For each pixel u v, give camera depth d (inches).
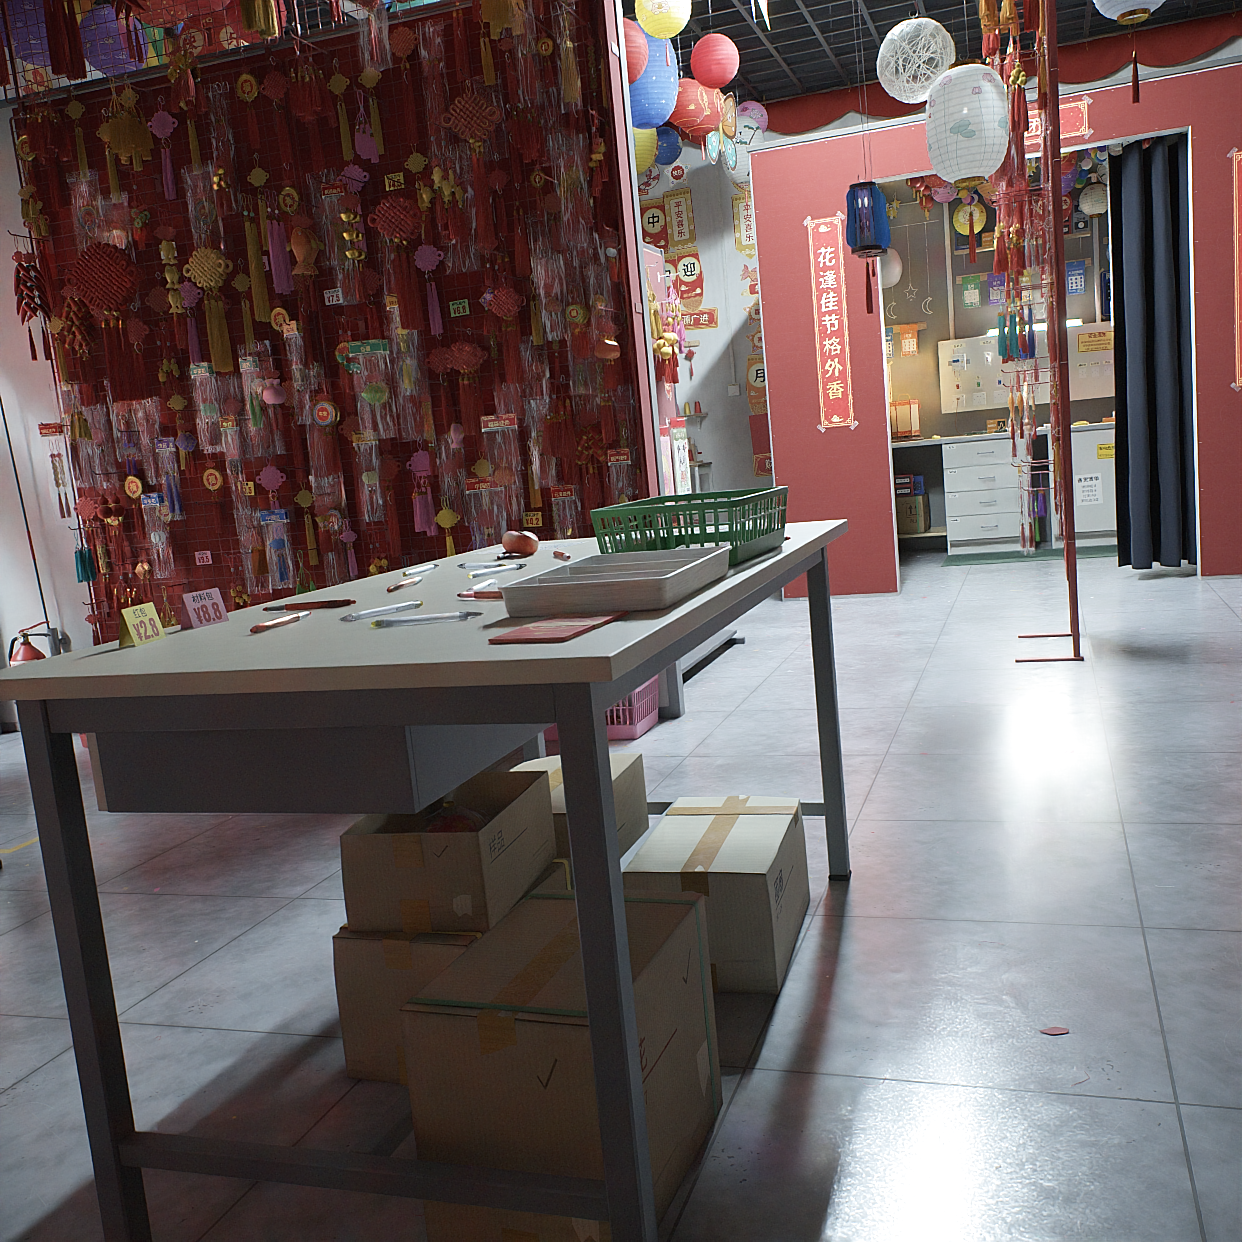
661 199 362.41
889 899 97.62
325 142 171.17
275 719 52.63
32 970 100.60
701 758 146.19
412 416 171.54
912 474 352.98
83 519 195.18
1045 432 320.59
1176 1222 56.79
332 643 55.94
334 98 169.64
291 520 182.27
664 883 83.80
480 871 73.23
